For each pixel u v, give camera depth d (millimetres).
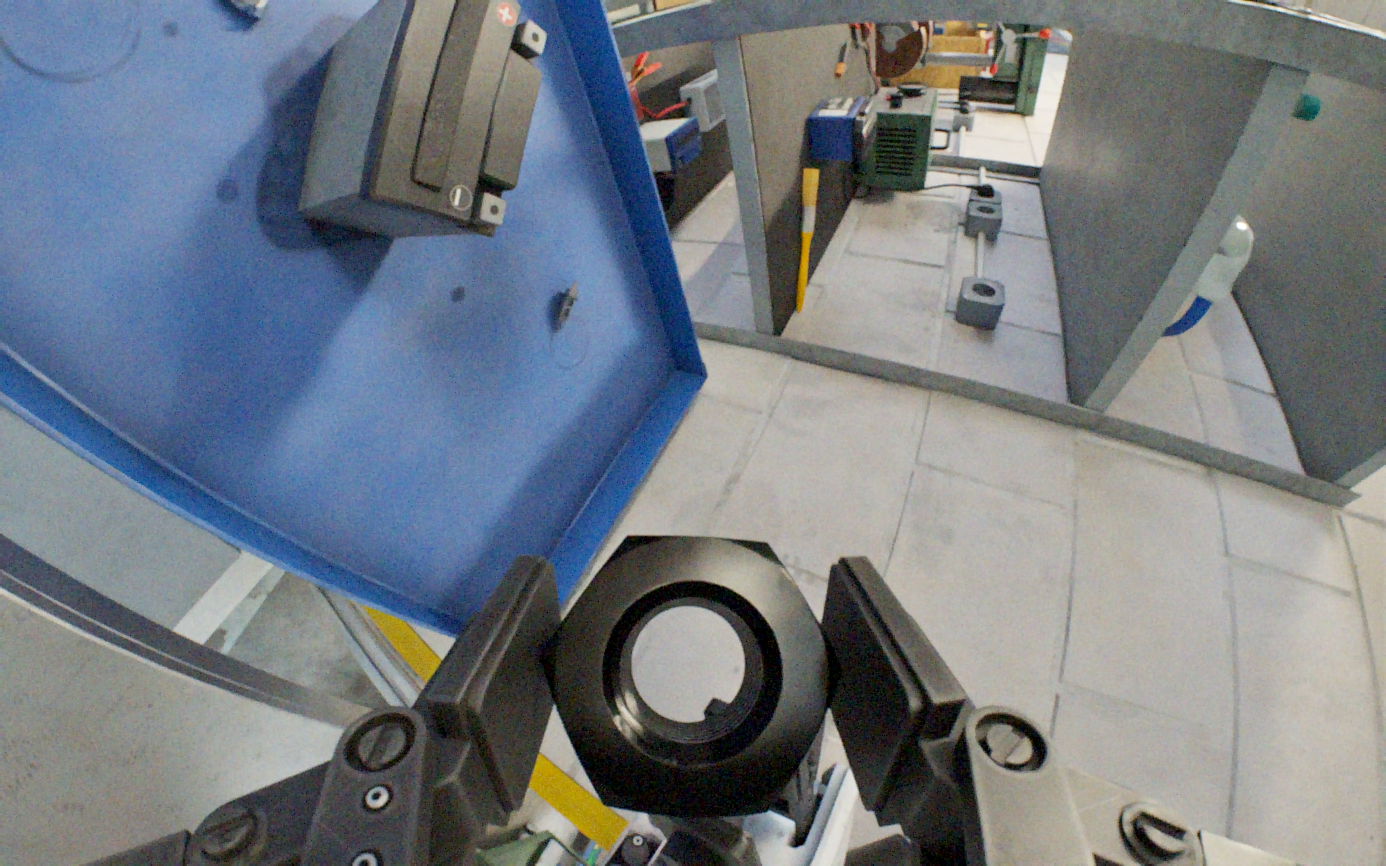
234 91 143
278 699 224
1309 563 268
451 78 141
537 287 374
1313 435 313
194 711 165
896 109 734
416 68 129
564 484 482
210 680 178
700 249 941
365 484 277
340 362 243
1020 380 538
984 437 501
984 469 476
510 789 53
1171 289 294
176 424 164
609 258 446
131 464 132
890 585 426
